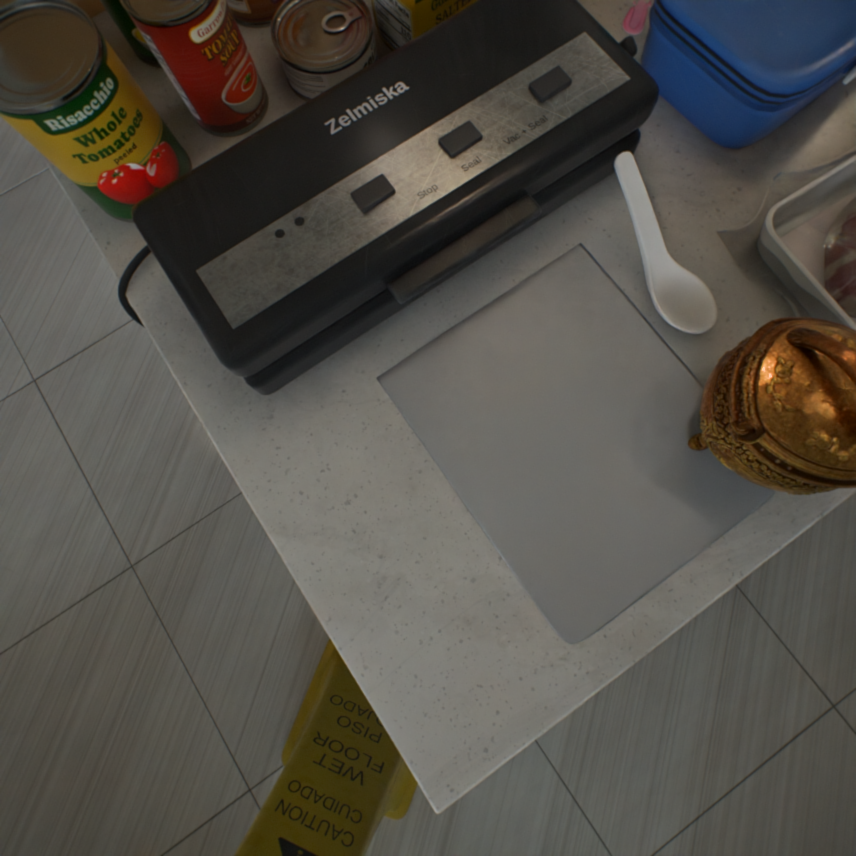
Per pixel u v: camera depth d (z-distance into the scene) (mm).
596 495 361
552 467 367
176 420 1344
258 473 374
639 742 1136
